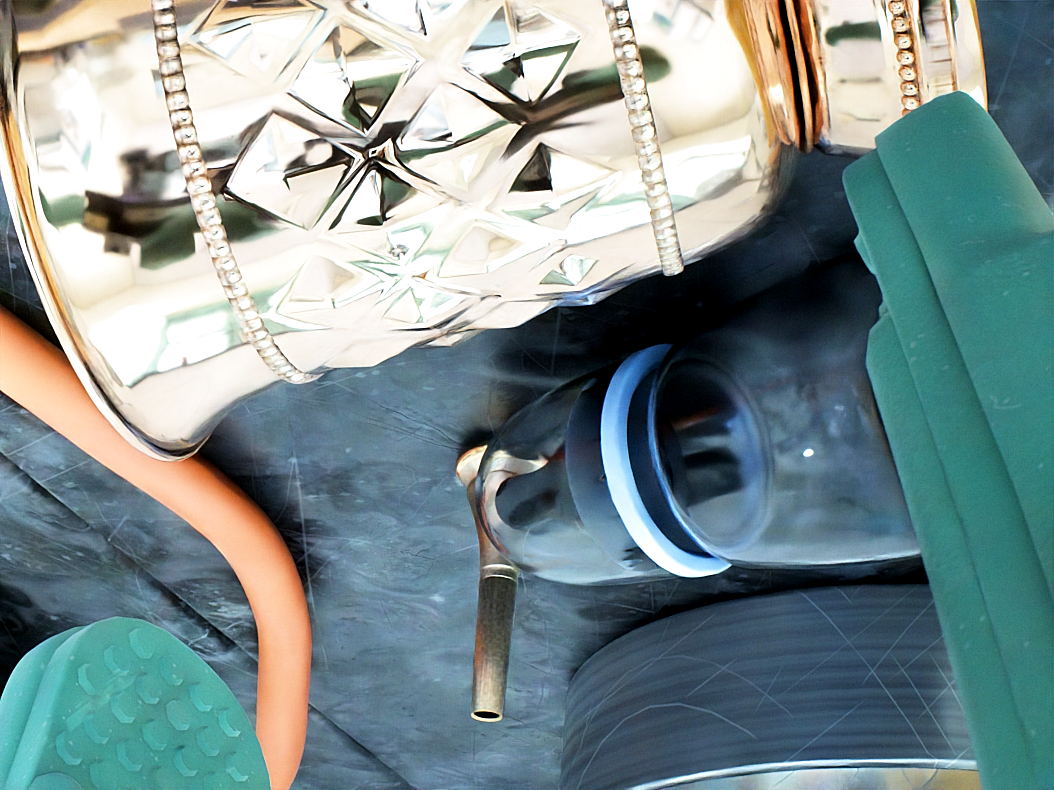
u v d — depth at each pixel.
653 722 0.414
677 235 0.187
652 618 0.433
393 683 0.510
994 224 0.086
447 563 0.427
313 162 0.184
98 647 0.145
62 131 0.189
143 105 0.189
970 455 0.075
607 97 0.176
